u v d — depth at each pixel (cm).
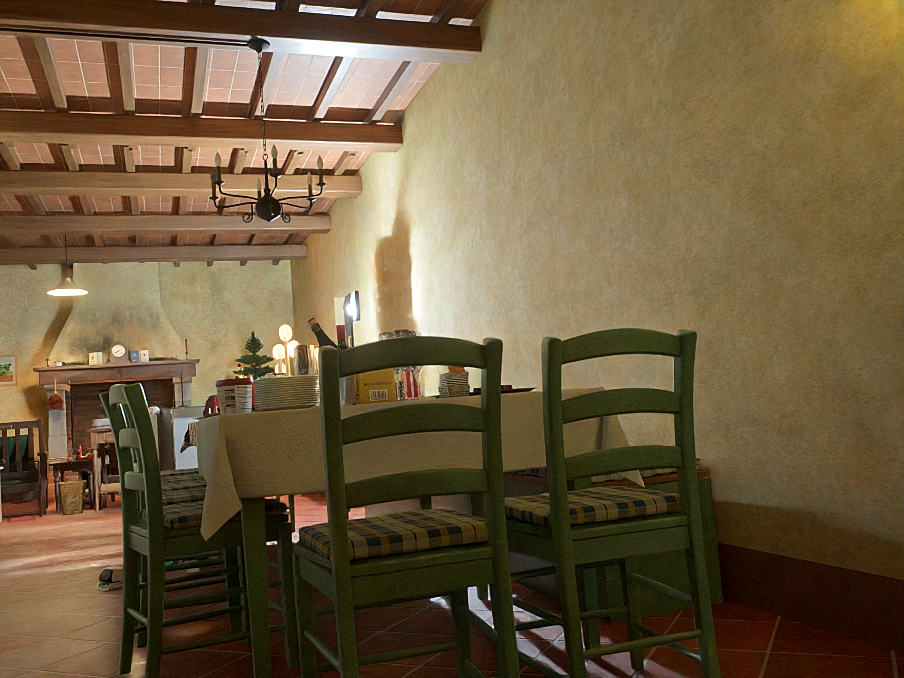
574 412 181.3
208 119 580.3
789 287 251.2
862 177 223.4
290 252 1028.3
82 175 676.2
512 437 226.6
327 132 607.4
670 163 305.7
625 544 183.8
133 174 689.3
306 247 1035.5
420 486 162.2
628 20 327.6
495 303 469.7
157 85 537.7
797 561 253.3
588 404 181.7
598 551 181.8
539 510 188.7
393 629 282.5
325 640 275.3
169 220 839.5
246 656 263.6
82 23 403.0
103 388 1065.7
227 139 584.7
